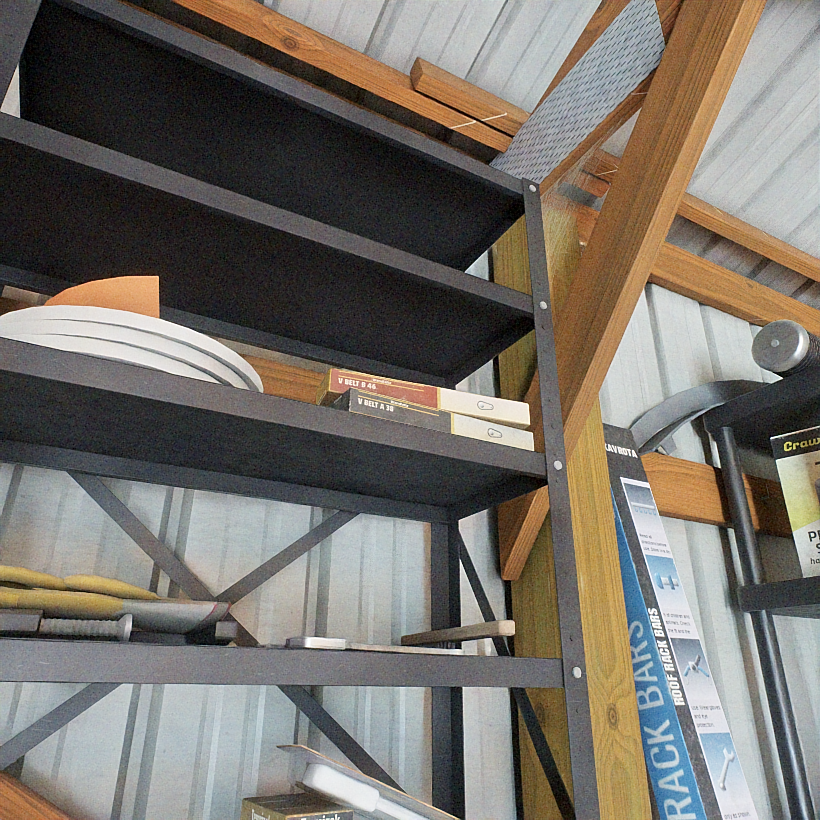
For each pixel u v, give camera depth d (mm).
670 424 1602
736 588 1478
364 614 1024
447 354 1077
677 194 937
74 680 491
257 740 882
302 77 1358
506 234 1384
